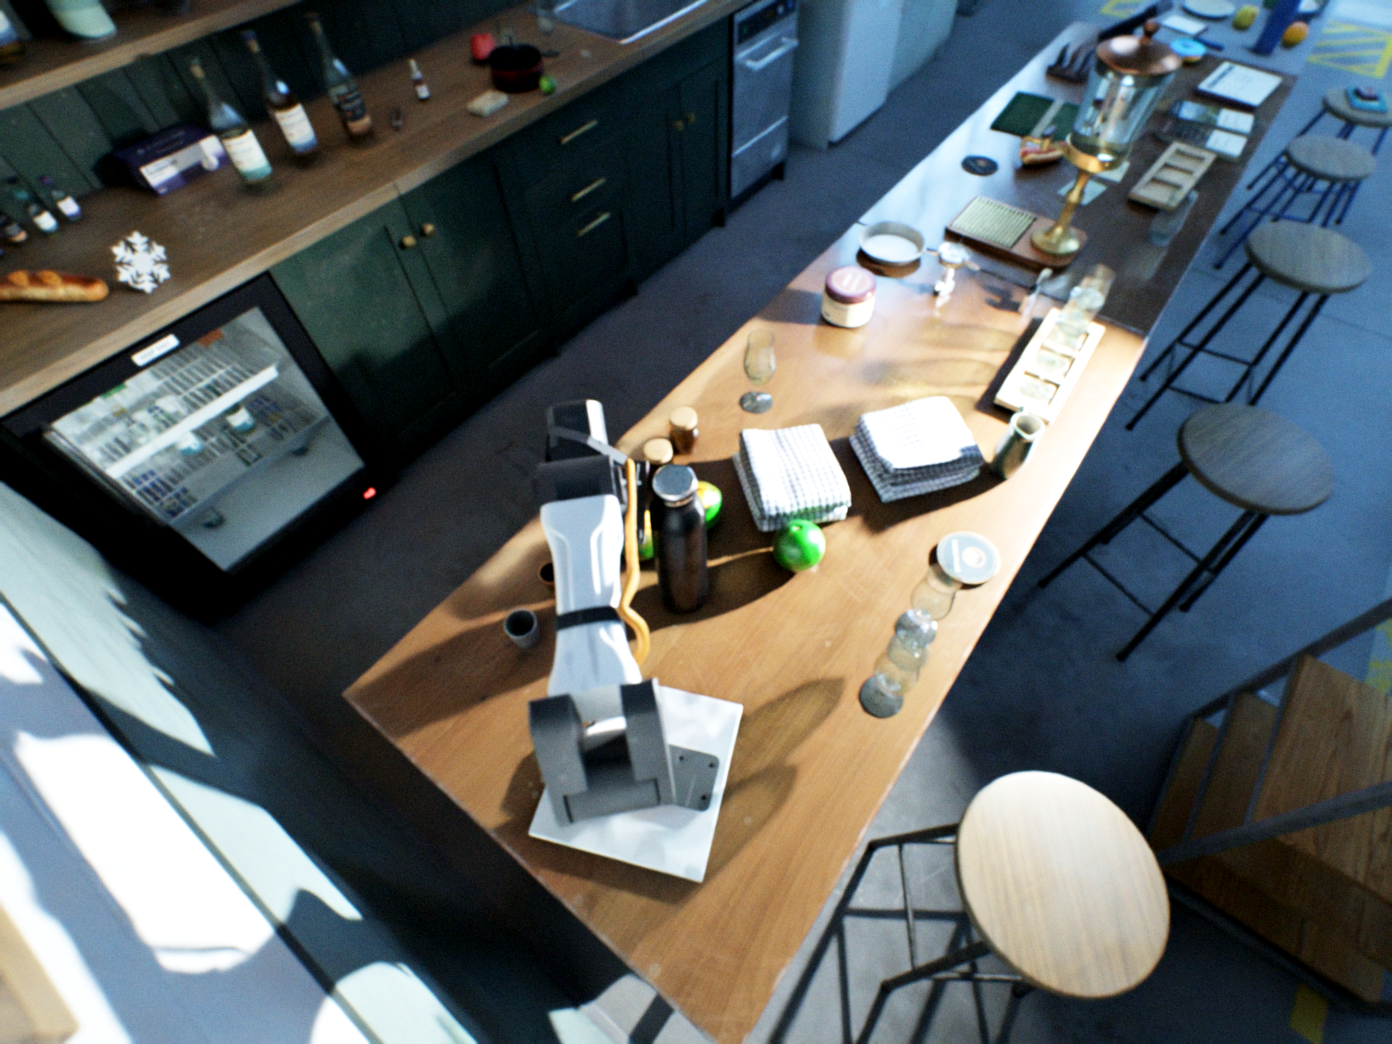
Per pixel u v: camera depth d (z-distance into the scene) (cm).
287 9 186.3
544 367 268.2
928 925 160.3
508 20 231.9
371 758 182.9
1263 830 126.1
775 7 269.0
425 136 187.6
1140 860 106.5
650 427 122.1
